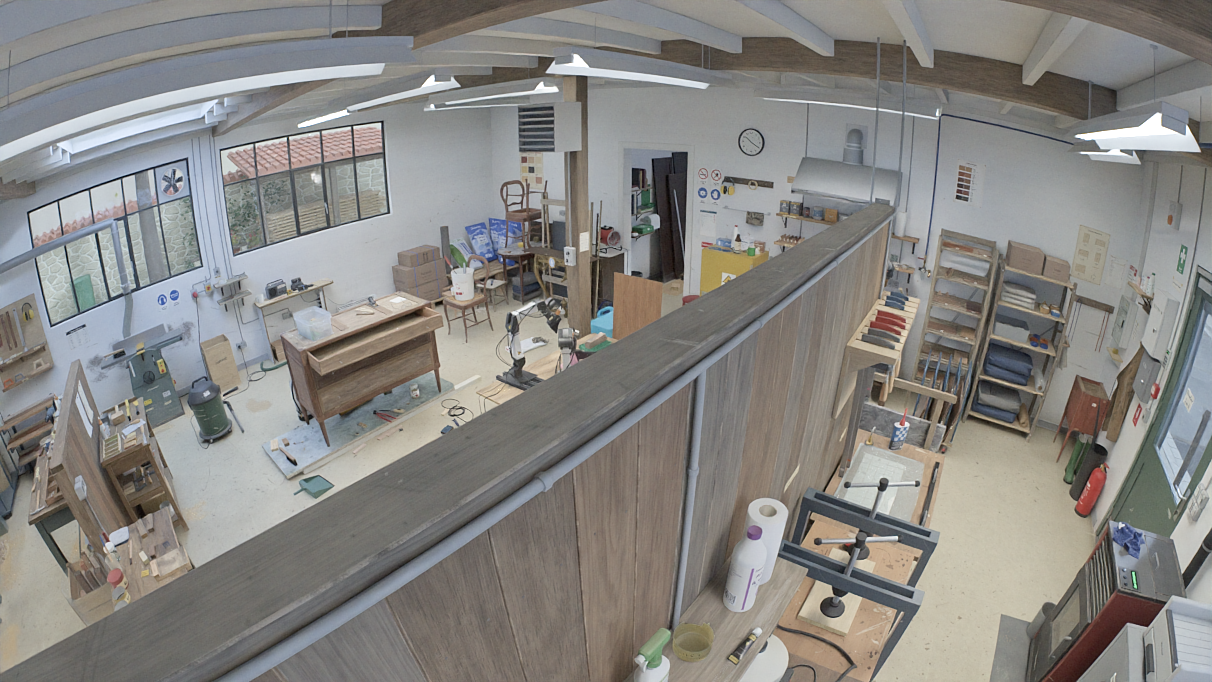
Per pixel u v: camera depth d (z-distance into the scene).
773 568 1.314
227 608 0.327
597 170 6.566
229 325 4.996
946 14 1.420
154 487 2.544
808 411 1.677
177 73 0.829
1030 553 2.649
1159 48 0.759
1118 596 1.247
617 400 0.696
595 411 0.669
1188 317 1.843
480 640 0.574
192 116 3.505
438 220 7.232
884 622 1.633
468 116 7.107
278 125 4.865
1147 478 2.058
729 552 1.359
